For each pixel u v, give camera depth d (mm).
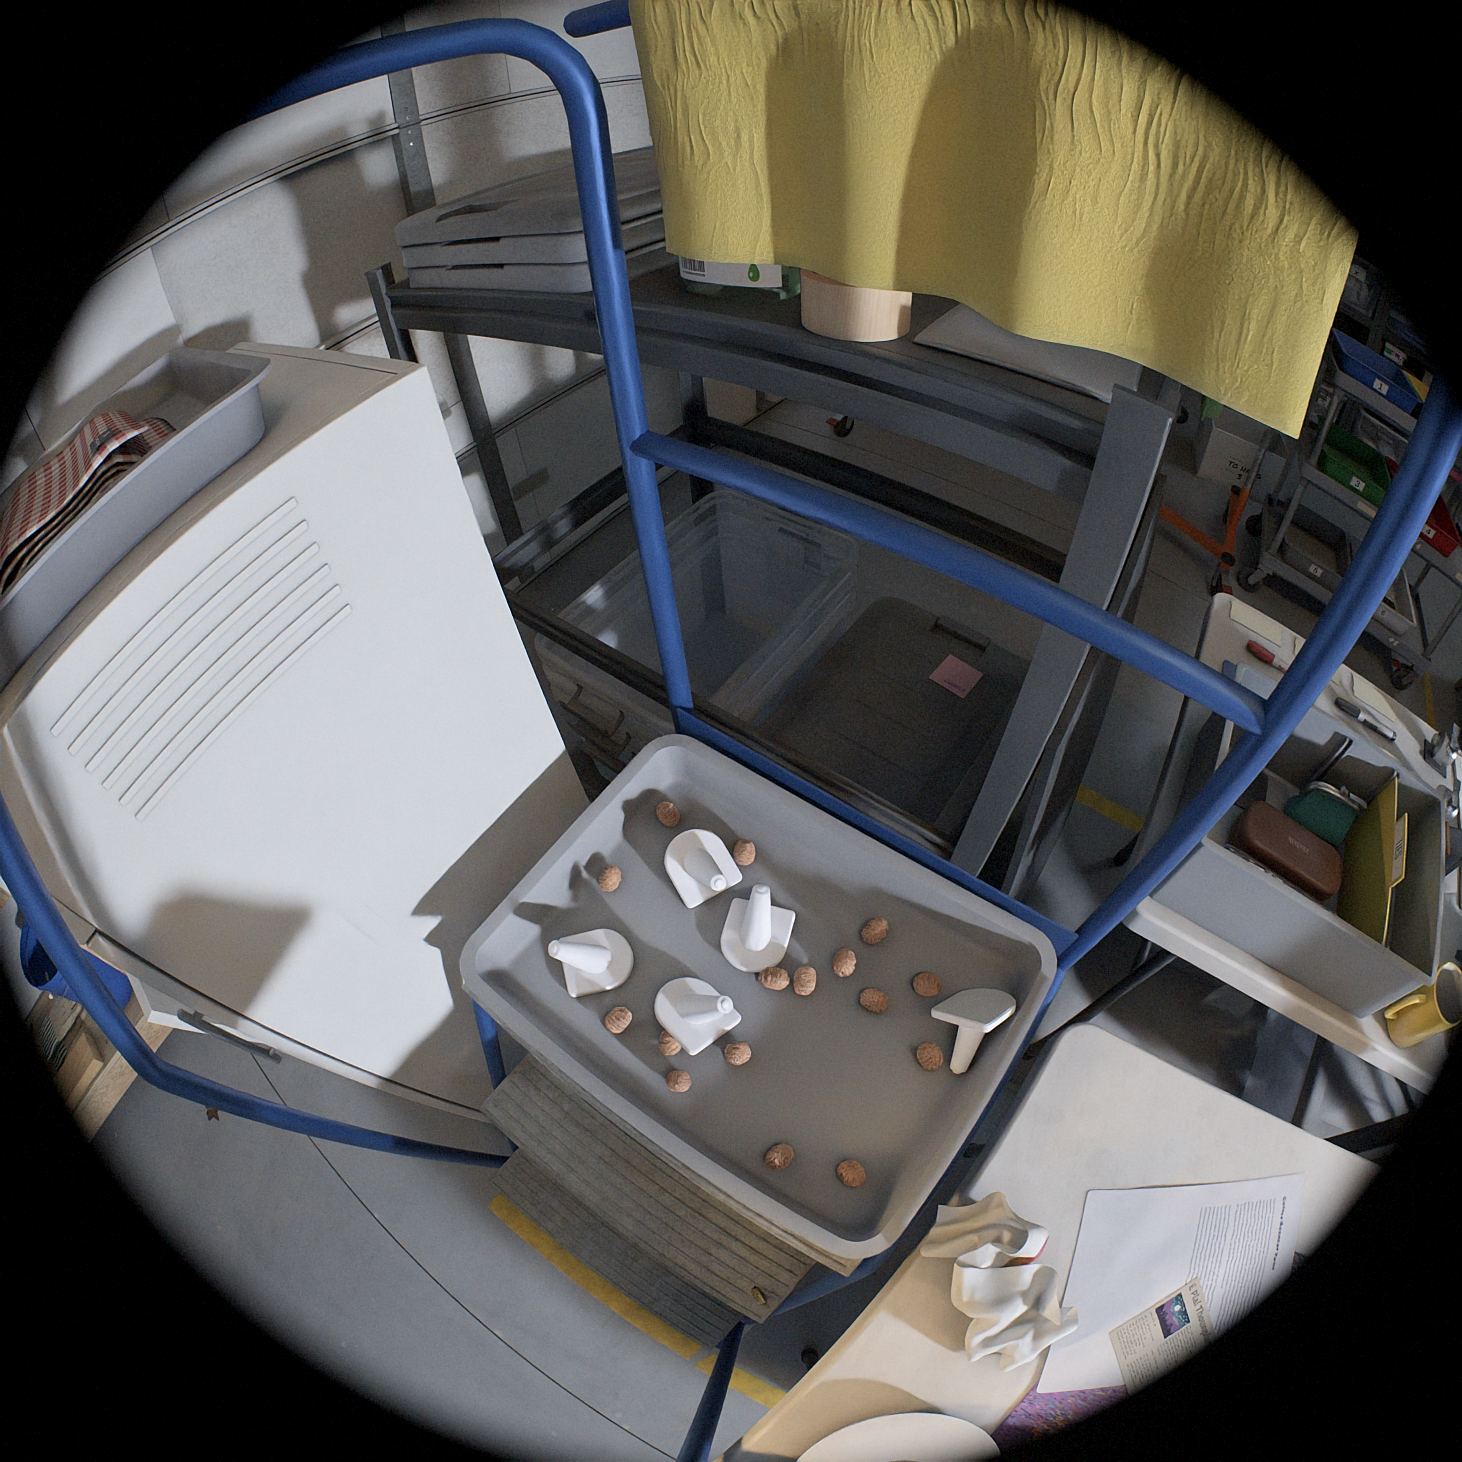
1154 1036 1163
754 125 248
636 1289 768
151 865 345
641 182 508
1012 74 164
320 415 359
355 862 531
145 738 315
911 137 214
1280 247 149
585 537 2186
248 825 417
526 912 616
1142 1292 373
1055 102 161
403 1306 865
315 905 505
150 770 325
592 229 350
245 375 333
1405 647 1536
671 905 648
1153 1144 469
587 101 276
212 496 316
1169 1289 367
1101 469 366
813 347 451
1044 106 165
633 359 433
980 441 416
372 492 401
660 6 200
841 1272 432
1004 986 577
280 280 980
